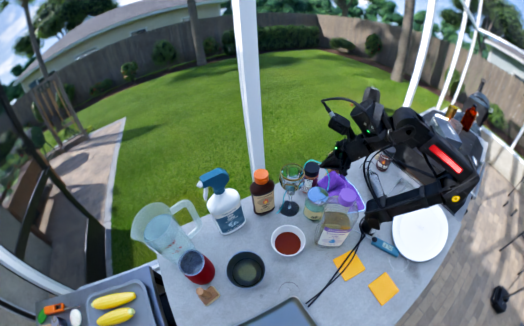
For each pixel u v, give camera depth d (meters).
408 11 3.293
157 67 6.287
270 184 0.602
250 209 0.717
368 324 0.395
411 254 0.523
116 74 5.461
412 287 0.450
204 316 0.435
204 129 2.789
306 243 0.610
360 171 0.846
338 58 6.542
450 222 0.598
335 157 0.445
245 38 0.452
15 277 0.487
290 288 0.502
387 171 0.839
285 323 0.425
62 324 0.264
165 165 2.228
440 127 0.679
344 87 4.023
